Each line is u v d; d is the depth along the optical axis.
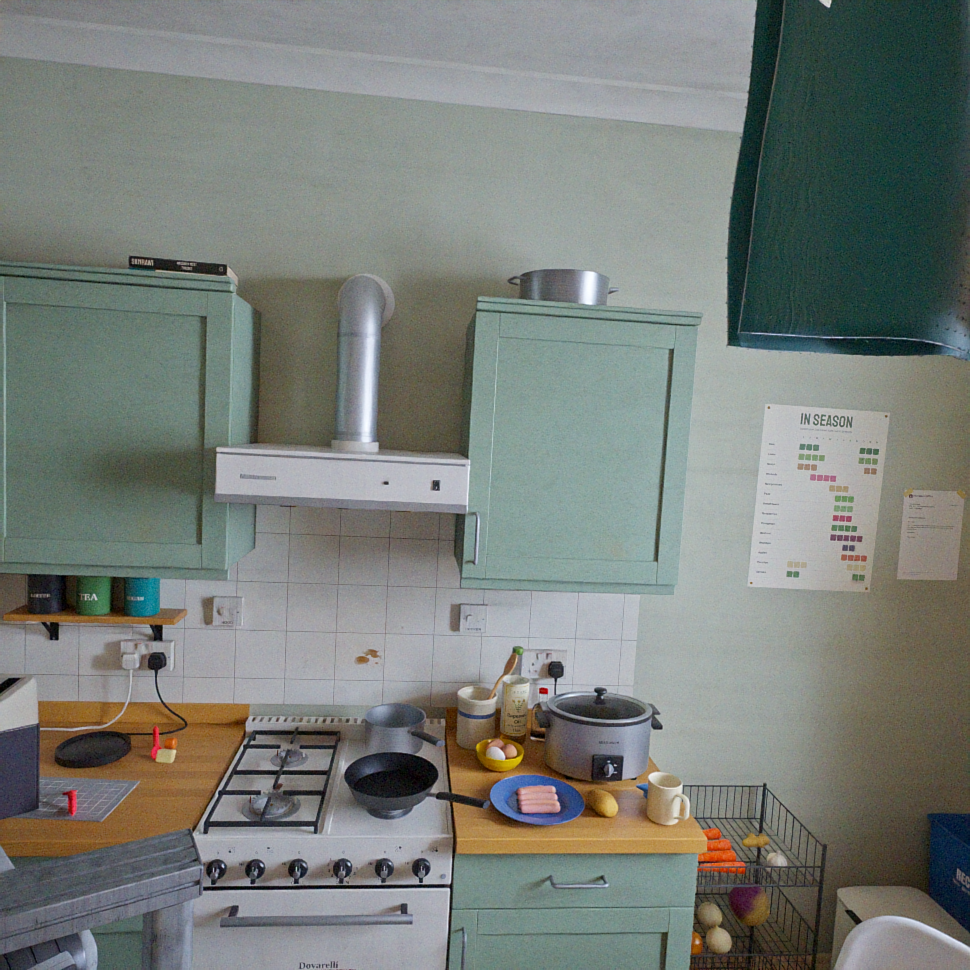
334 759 1.997
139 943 1.614
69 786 1.741
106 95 1.980
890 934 1.478
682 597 2.268
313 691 2.174
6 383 1.727
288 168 2.041
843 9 0.498
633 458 1.891
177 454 1.779
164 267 1.807
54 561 1.766
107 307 1.726
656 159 2.138
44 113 1.969
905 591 2.338
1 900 0.917
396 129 2.060
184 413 1.772
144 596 2.001
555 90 2.055
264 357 2.081
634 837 1.660
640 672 2.276
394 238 2.086
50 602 1.982
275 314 2.073
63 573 1.792
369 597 2.165
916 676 2.369
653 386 1.879
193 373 1.765
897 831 2.412
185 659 2.129
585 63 1.953
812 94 0.500
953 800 2.422
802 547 2.290
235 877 1.605
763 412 2.239
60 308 1.723
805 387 2.245
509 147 2.095
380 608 2.171
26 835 1.541
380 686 2.193
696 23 1.737
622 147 2.126
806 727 2.348
